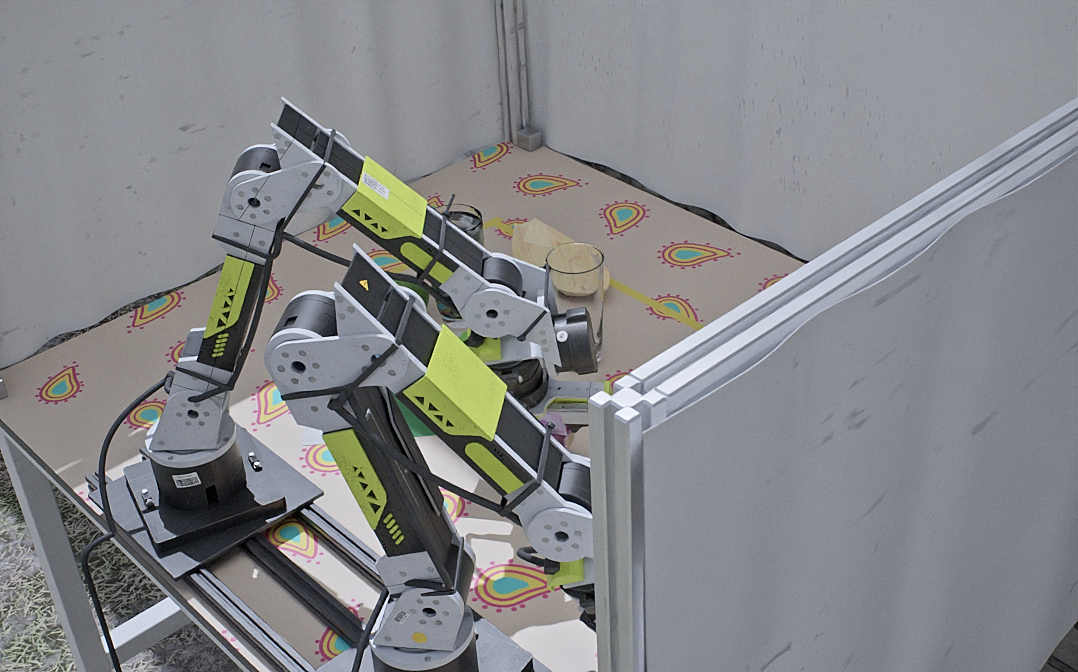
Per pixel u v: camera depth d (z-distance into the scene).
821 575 0.897
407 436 1.136
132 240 1.856
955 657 1.149
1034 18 1.493
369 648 1.302
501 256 1.373
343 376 1.038
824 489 0.854
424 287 1.319
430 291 1.324
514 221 2.028
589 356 1.369
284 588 1.431
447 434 1.057
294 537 1.494
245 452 1.551
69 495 1.641
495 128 2.227
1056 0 1.468
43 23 1.645
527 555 1.162
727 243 1.949
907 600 1.033
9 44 1.627
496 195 2.094
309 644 1.366
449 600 1.161
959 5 1.552
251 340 1.351
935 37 1.593
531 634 1.363
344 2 1.933
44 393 1.732
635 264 1.915
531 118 2.236
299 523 1.512
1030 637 1.241
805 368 0.782
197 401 1.397
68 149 1.732
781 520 0.837
